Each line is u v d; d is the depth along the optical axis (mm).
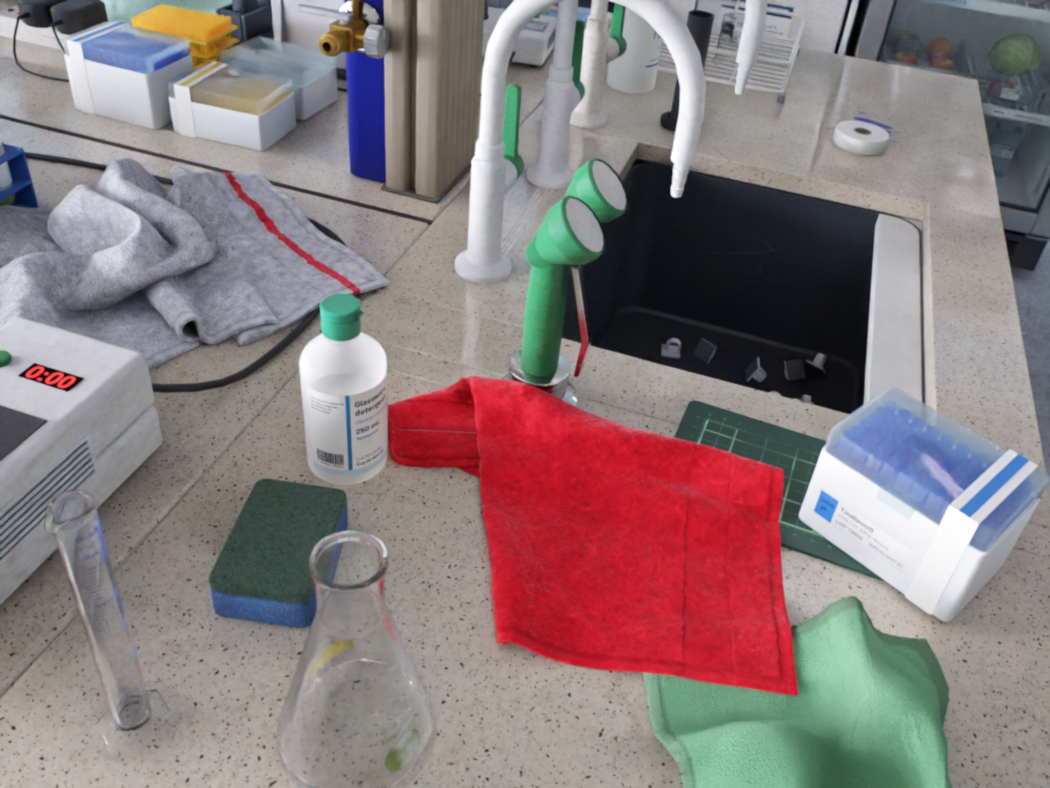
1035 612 647
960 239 1086
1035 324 2683
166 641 572
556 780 522
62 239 870
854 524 656
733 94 1403
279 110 1129
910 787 511
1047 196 2721
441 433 738
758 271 1275
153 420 668
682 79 770
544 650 583
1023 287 2848
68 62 1130
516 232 1013
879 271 1064
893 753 523
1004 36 3059
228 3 1522
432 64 960
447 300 896
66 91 1210
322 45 918
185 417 734
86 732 521
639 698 568
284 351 812
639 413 785
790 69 1452
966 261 1045
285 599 570
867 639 569
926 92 1481
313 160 1111
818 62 1555
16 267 777
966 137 1342
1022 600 655
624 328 1322
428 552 645
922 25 3119
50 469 573
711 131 1282
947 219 1125
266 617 582
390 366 807
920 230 1153
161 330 815
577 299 712
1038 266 2964
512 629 584
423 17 936
